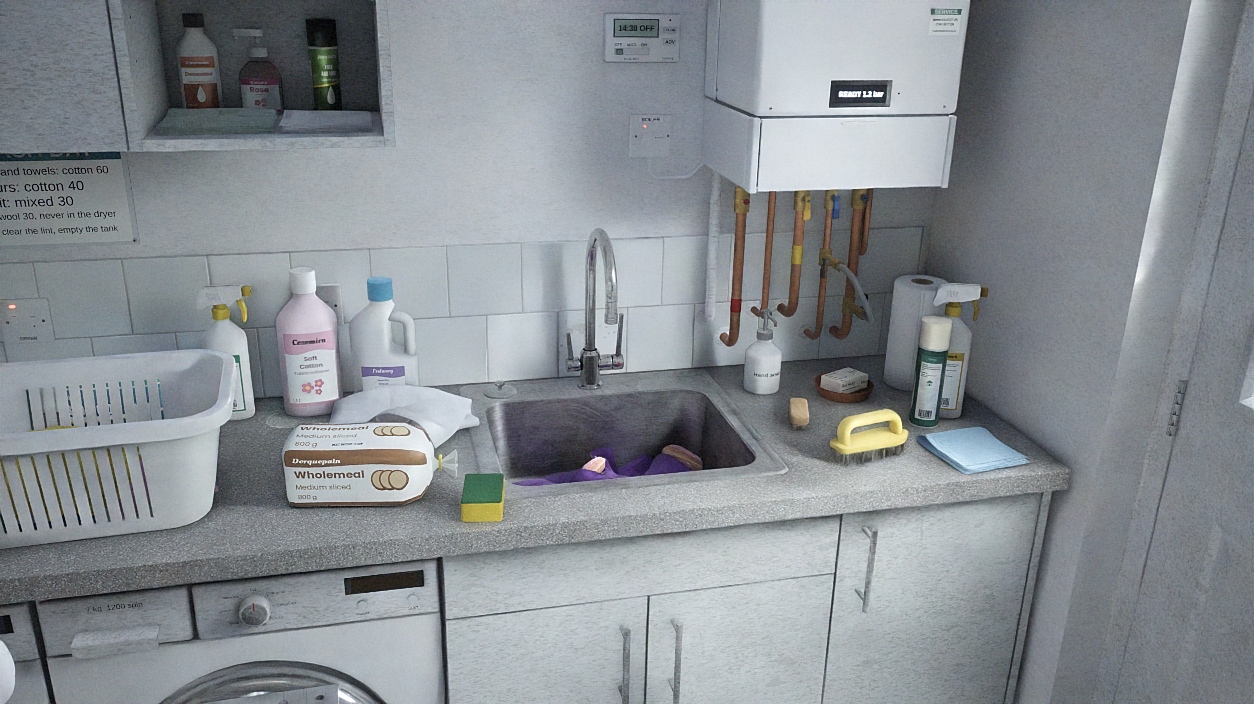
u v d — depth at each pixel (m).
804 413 2.028
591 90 2.072
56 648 1.606
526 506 1.732
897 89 1.904
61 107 1.573
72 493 1.605
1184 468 1.797
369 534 1.638
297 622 1.689
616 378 2.260
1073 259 1.889
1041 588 2.049
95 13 1.540
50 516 1.568
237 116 1.794
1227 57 1.631
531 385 2.213
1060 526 1.977
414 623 1.746
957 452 1.936
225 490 1.761
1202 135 1.671
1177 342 1.792
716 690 1.938
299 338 1.983
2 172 1.871
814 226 2.292
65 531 1.588
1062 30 1.876
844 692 2.016
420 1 1.939
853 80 1.876
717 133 2.057
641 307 2.253
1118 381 1.807
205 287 1.948
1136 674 1.949
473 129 2.044
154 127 1.724
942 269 2.327
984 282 2.170
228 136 1.663
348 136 1.688
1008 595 2.028
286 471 1.680
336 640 1.722
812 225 2.290
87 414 1.770
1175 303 1.777
